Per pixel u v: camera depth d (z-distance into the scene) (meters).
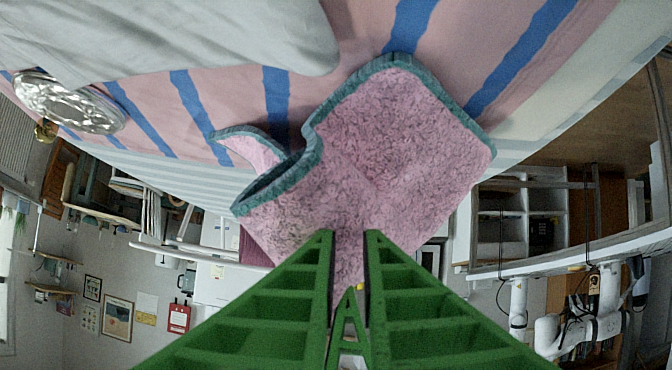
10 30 0.138
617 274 1.193
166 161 0.309
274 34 0.119
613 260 1.214
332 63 0.132
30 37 0.143
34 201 2.482
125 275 3.241
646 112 2.025
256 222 0.135
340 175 0.139
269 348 0.083
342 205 0.138
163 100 0.197
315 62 0.129
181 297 3.216
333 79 0.163
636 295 1.688
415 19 0.125
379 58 0.144
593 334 1.050
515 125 0.187
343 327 0.145
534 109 0.171
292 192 0.131
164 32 0.135
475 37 0.129
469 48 0.135
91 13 0.126
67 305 2.853
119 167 0.356
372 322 0.086
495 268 2.164
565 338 1.111
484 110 0.174
